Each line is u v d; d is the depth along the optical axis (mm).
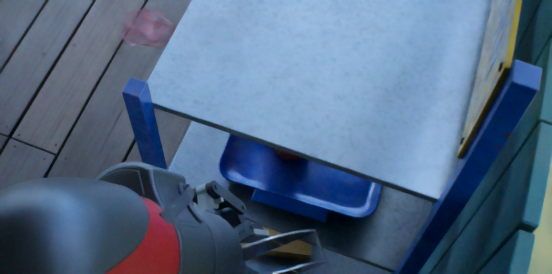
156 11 2418
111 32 2398
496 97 560
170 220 444
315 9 914
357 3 912
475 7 890
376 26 890
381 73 853
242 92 861
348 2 914
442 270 1004
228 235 517
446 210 722
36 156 2182
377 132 812
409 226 1018
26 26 2456
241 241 638
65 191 377
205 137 1134
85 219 368
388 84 844
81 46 2382
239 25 913
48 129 2228
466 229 918
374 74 853
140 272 401
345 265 1265
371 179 790
